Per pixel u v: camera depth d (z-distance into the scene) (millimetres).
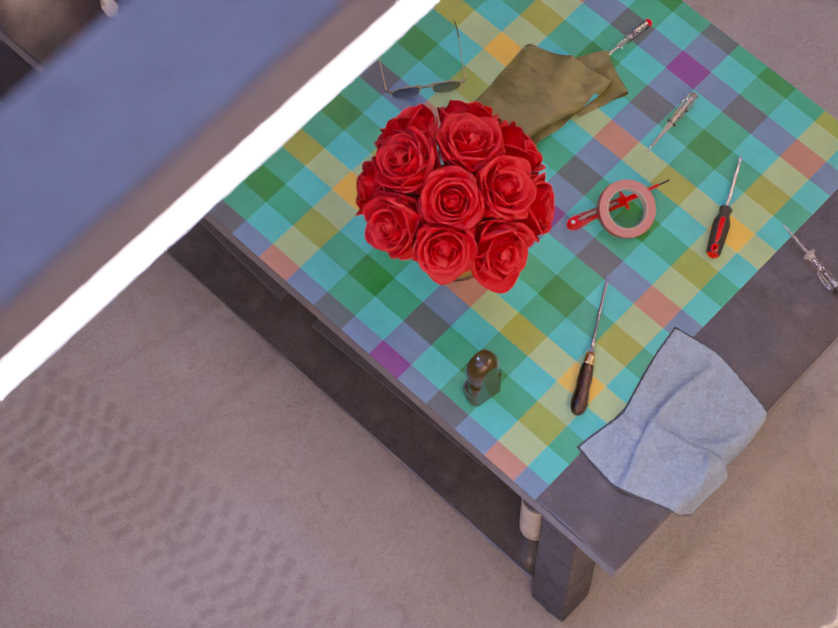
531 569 4068
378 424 4191
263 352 4408
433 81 3780
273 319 4285
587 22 3827
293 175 3706
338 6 870
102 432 4339
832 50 4690
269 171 3710
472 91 3771
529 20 3830
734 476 4289
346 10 876
